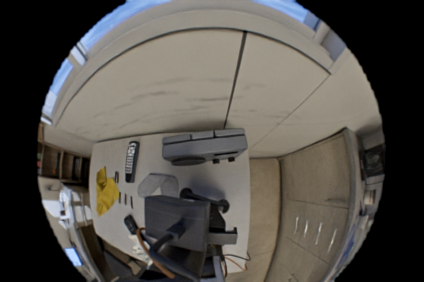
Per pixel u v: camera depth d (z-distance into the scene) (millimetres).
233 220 298
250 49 102
